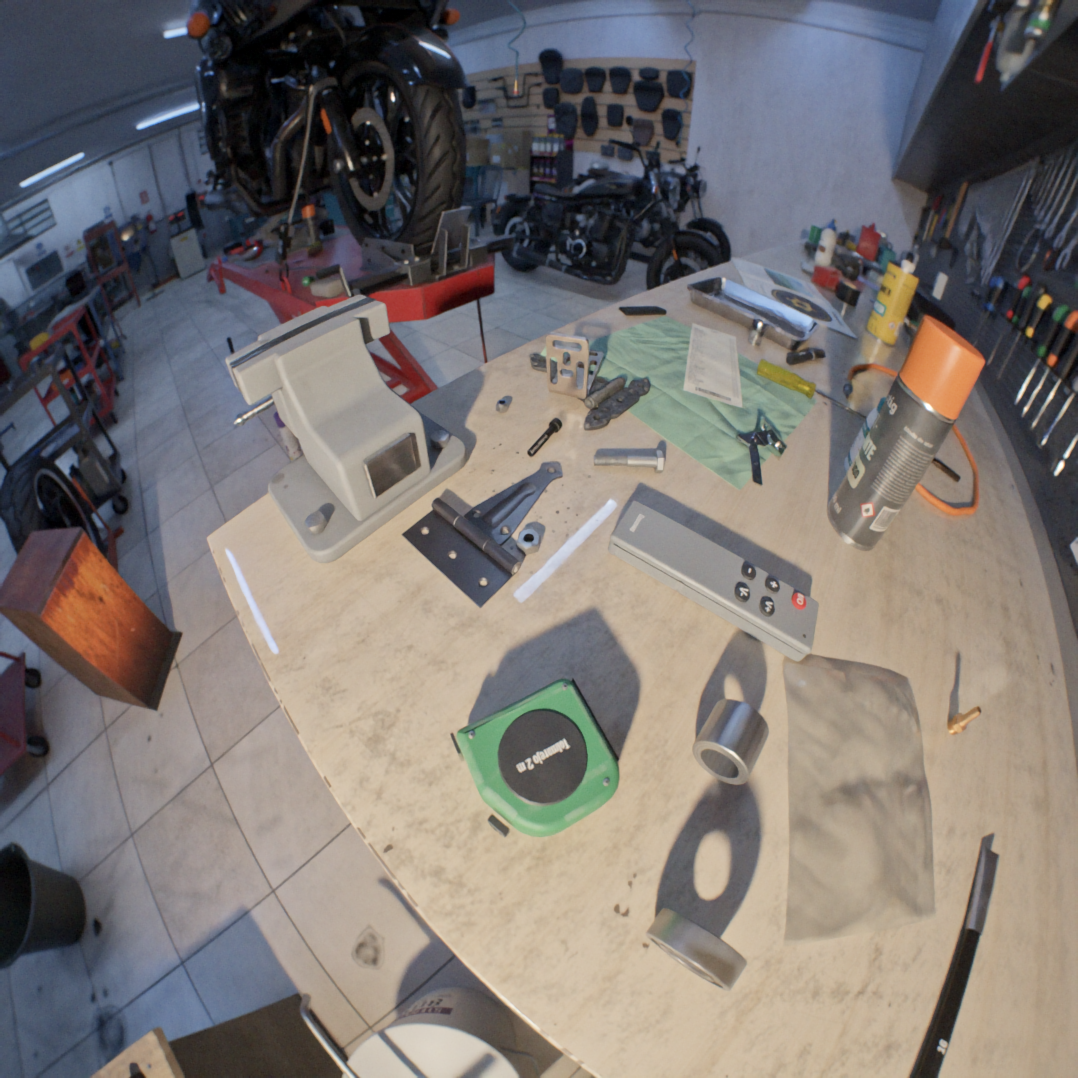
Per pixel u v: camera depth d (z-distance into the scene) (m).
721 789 0.200
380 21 0.750
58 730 0.866
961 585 0.276
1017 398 0.403
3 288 3.167
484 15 3.264
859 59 1.520
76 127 1.890
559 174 4.331
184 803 0.840
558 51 3.329
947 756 0.180
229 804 0.868
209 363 2.636
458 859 0.183
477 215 4.457
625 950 0.150
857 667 0.239
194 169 5.241
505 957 0.150
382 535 0.323
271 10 0.483
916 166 1.272
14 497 0.759
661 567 0.281
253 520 0.335
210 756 0.945
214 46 0.509
